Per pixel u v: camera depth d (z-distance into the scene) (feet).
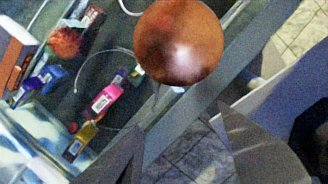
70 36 1.137
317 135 1.475
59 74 2.588
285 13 1.162
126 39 2.682
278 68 4.203
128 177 0.399
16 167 1.977
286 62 4.208
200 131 4.592
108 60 2.745
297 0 1.141
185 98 1.294
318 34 4.046
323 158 1.362
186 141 4.653
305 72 1.545
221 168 4.739
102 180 0.328
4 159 1.929
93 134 2.023
